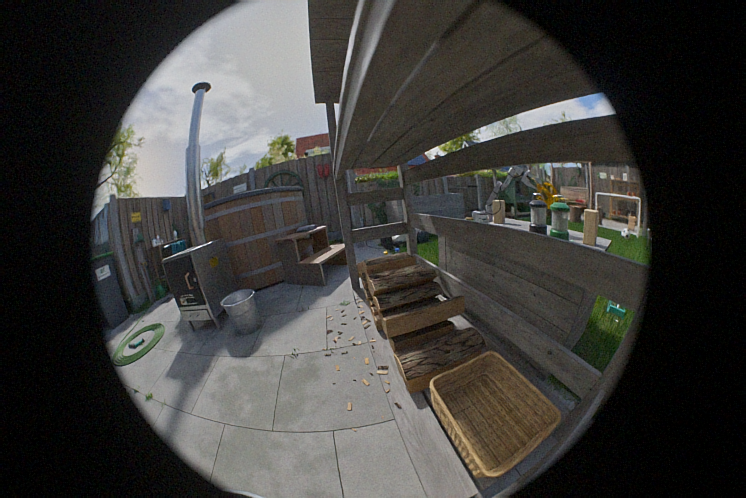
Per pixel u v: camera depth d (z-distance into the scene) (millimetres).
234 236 1629
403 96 324
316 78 793
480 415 345
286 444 380
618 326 302
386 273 992
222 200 1490
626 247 846
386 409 556
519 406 293
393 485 234
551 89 152
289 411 543
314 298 1584
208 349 865
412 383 509
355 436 443
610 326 372
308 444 397
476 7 54
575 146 198
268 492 159
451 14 76
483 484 128
